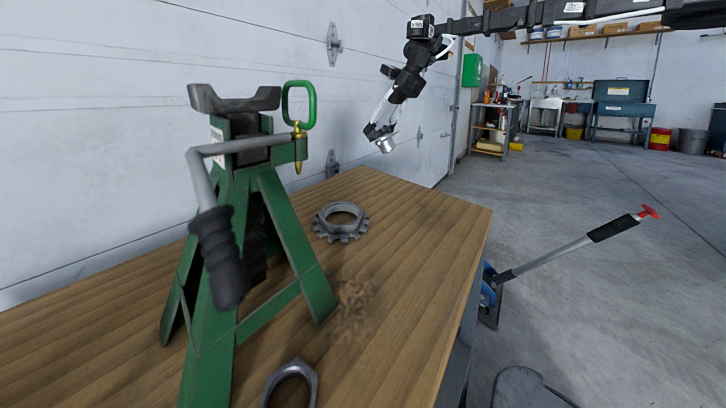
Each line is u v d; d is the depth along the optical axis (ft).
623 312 2.855
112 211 1.318
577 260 3.792
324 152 2.750
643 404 1.958
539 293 3.135
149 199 1.457
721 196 6.463
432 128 5.871
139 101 1.362
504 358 2.333
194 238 0.724
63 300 0.848
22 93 1.017
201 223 0.402
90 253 1.258
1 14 0.944
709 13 0.991
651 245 4.205
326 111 2.698
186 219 1.644
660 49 12.818
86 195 1.225
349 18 2.837
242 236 0.645
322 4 2.459
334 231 1.304
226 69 1.753
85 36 1.158
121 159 1.328
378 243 1.277
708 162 10.167
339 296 0.936
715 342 2.474
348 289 0.971
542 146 12.537
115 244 1.343
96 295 0.880
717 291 3.167
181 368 0.663
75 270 1.215
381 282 1.013
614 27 13.401
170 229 1.569
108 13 1.215
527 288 3.216
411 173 5.049
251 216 0.748
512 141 11.869
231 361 0.582
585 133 15.416
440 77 5.926
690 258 3.857
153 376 0.639
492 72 14.422
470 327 1.765
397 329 0.810
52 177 1.119
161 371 0.652
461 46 7.231
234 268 0.379
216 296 0.351
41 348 0.682
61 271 1.172
